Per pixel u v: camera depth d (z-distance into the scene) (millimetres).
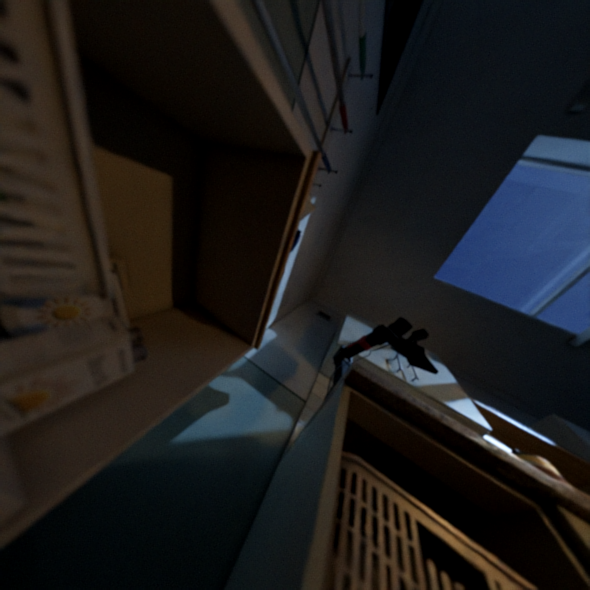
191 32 117
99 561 323
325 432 276
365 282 1962
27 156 167
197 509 431
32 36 74
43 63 79
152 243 355
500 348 1520
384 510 402
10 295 110
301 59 453
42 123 87
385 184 1607
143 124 258
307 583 122
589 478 800
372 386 324
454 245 1487
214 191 368
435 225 1514
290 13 367
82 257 128
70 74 84
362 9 451
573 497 224
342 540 170
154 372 297
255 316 413
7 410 114
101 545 339
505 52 1061
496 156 1217
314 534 146
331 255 2057
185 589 329
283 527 219
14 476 145
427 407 302
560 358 1341
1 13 142
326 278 2178
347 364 674
